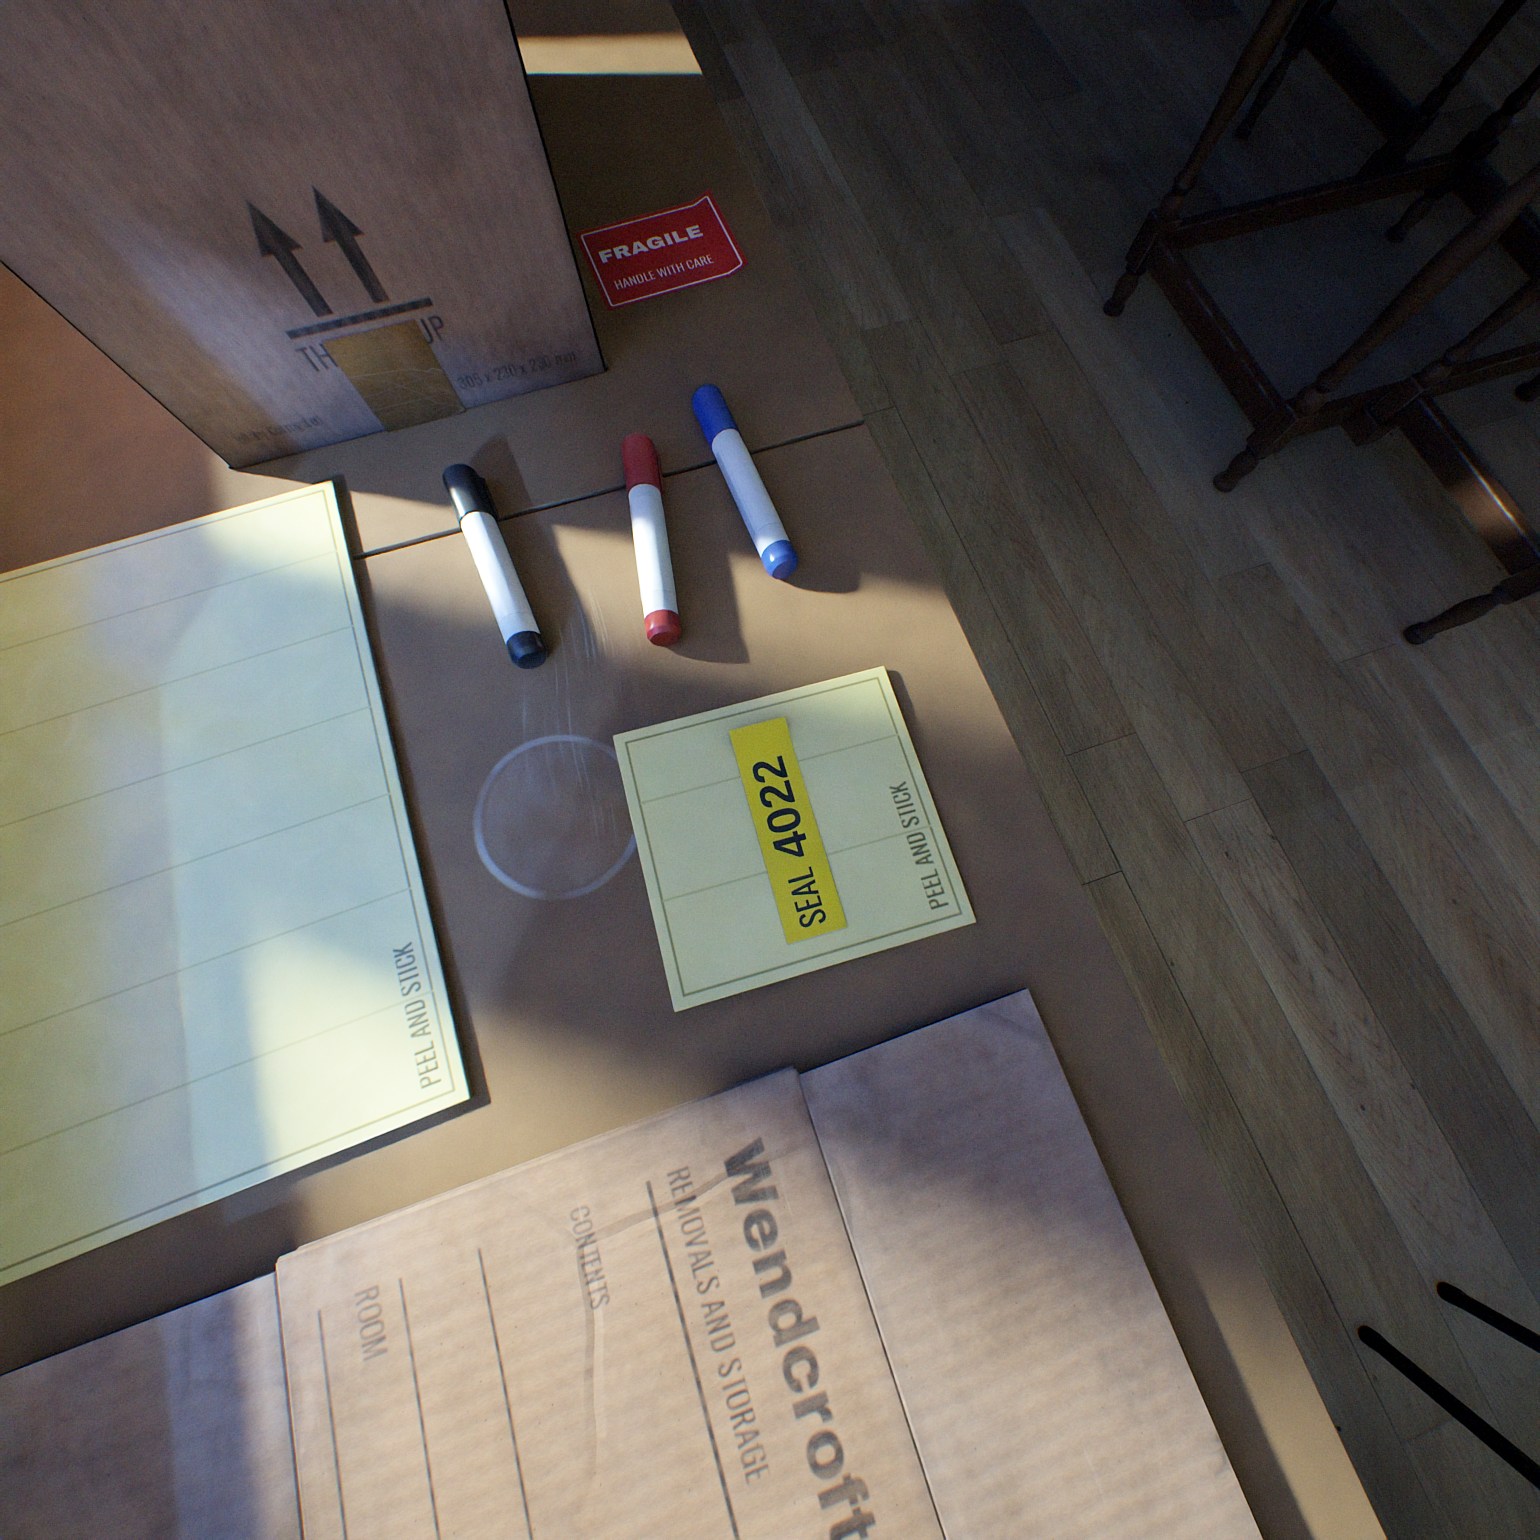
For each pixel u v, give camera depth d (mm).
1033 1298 232
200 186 234
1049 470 1256
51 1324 234
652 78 434
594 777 295
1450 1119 940
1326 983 991
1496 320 922
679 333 371
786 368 365
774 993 270
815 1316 229
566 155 412
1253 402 1132
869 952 271
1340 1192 911
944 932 278
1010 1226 238
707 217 395
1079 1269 234
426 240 273
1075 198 1471
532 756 298
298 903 274
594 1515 213
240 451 330
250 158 232
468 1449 217
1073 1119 249
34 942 268
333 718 298
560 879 282
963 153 1508
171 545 322
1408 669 1144
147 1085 253
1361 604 1181
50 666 303
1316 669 1142
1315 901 1027
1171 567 1198
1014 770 299
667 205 400
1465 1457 828
